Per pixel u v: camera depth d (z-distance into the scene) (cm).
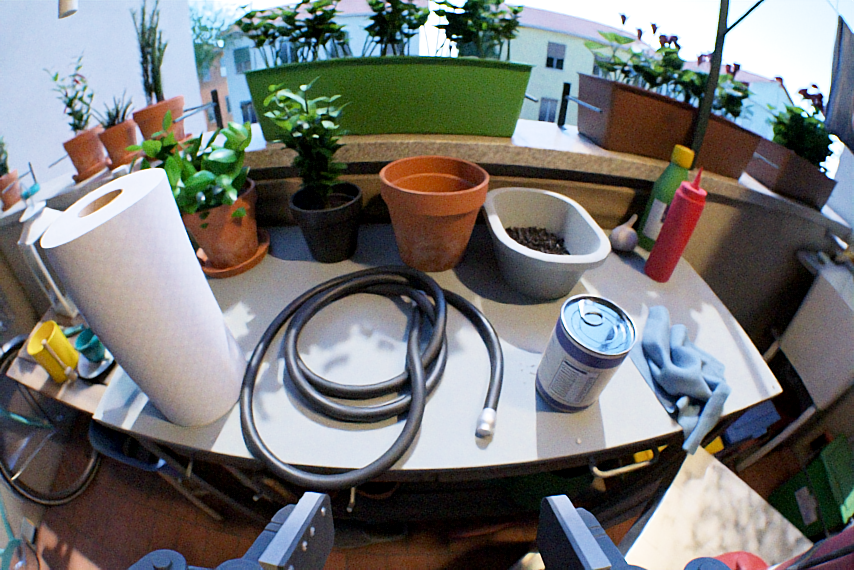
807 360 63.9
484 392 33.1
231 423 28.2
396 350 37.2
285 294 43.7
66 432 80.8
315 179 42.7
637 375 34.4
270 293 43.8
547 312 42.7
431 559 78.5
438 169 50.5
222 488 44.7
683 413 29.5
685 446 27.5
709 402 28.2
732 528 21.3
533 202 53.9
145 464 41.4
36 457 57.1
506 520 88.4
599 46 49.1
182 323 22.3
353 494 31.3
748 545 18.7
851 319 45.2
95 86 90.7
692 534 22.5
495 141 53.3
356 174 56.3
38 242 54.8
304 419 29.7
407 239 45.0
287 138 36.8
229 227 42.3
